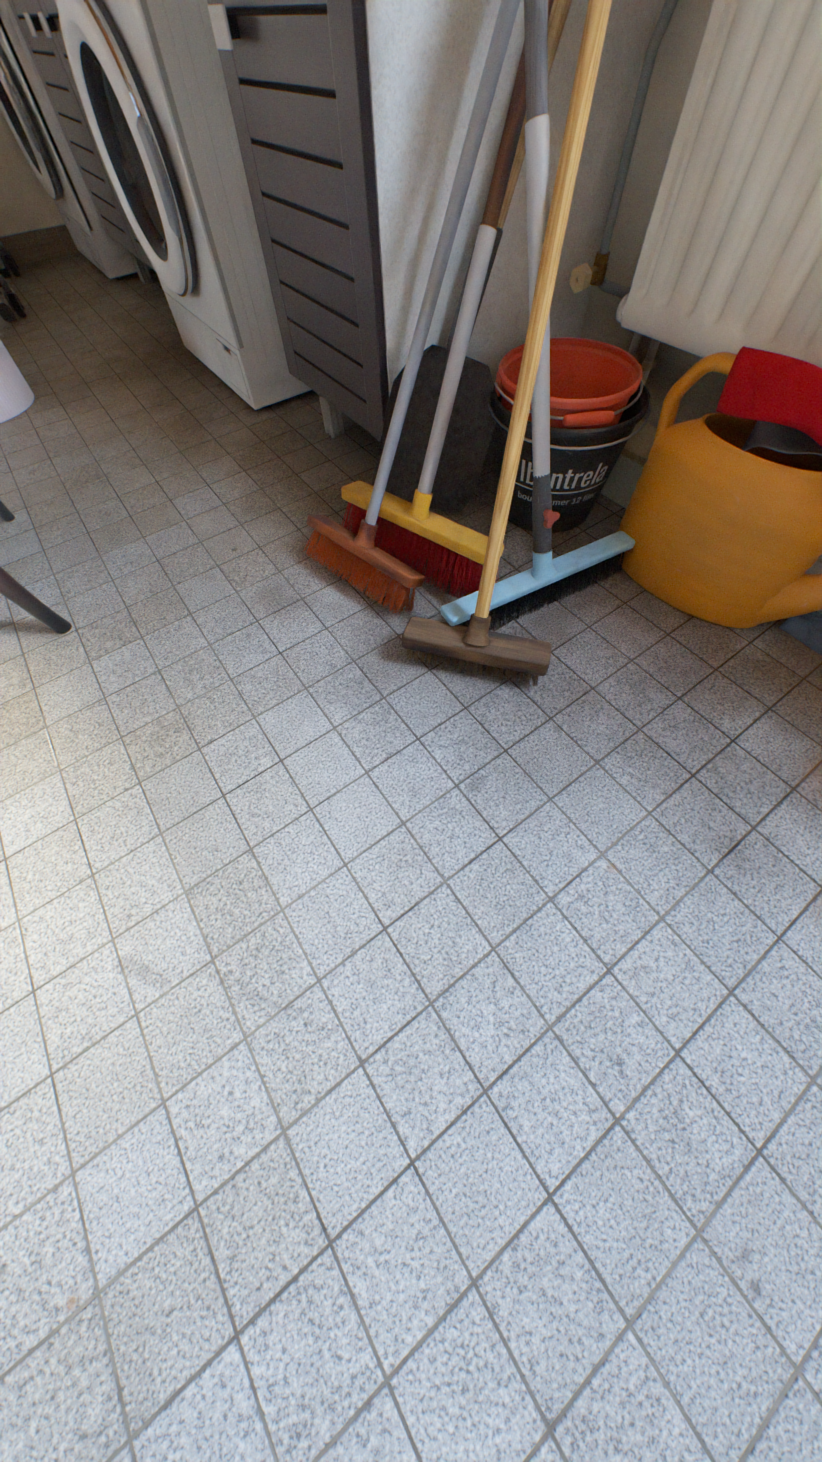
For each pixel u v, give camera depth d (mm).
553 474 888
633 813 679
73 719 805
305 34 606
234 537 1058
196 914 626
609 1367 411
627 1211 462
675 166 700
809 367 616
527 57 486
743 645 838
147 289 1987
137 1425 404
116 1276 452
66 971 596
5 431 1364
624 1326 423
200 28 841
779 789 691
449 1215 465
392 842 669
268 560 1011
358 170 648
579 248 912
